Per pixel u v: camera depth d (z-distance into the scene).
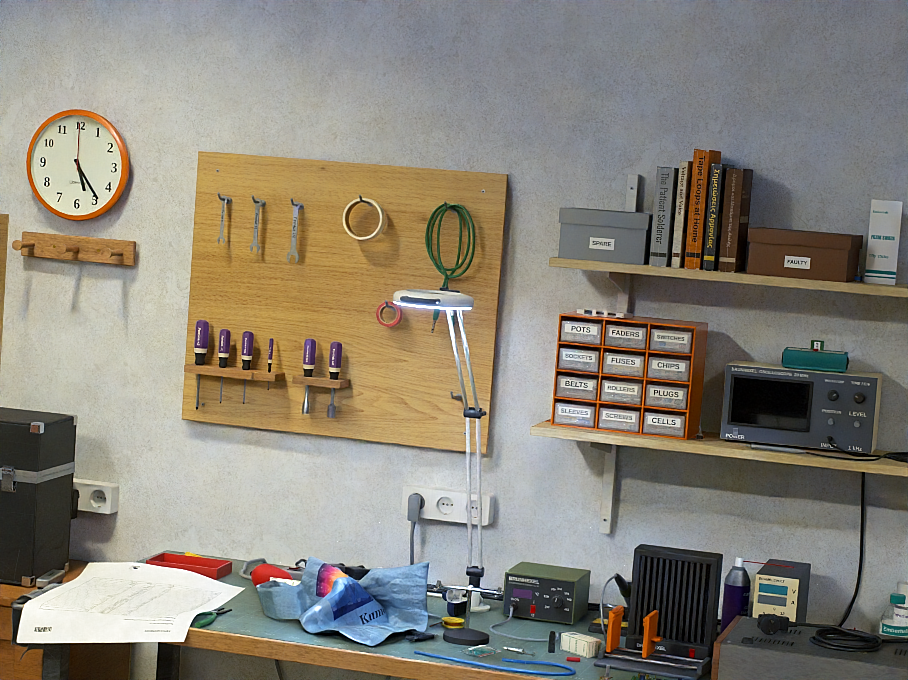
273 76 4.654
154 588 4.354
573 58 4.461
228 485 4.744
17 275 4.861
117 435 4.814
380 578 4.165
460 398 4.545
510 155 4.513
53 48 4.800
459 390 4.546
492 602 4.467
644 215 4.237
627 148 4.440
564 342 4.284
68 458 4.633
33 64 4.817
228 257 4.678
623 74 4.433
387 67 4.579
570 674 3.873
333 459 4.669
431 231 4.526
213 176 4.676
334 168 4.595
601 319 4.260
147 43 4.734
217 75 4.691
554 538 4.537
